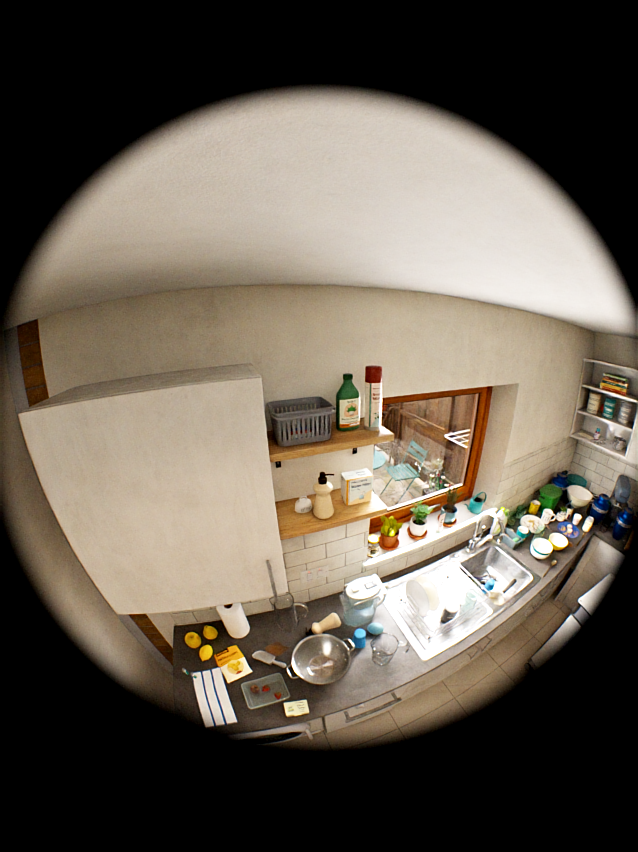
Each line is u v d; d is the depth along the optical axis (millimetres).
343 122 120
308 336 883
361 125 123
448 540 1519
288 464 998
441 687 1233
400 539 1438
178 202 215
